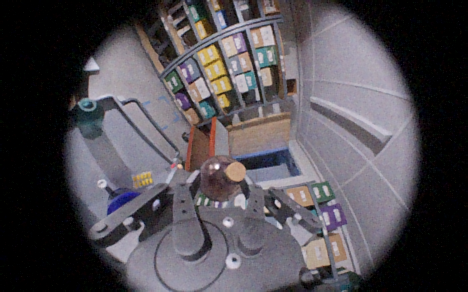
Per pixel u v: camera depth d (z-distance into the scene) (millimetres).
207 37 556
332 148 896
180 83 931
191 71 829
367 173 401
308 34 468
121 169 143
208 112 1304
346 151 658
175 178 1027
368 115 332
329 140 933
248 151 2214
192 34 631
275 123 1619
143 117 665
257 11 374
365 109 343
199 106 1224
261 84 964
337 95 591
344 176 704
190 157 1073
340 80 474
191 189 75
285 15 419
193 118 1379
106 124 104
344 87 467
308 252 429
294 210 50
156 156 279
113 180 115
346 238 457
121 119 148
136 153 200
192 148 1139
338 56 353
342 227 568
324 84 705
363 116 379
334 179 888
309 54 663
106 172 100
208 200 1199
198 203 1185
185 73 838
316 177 1253
